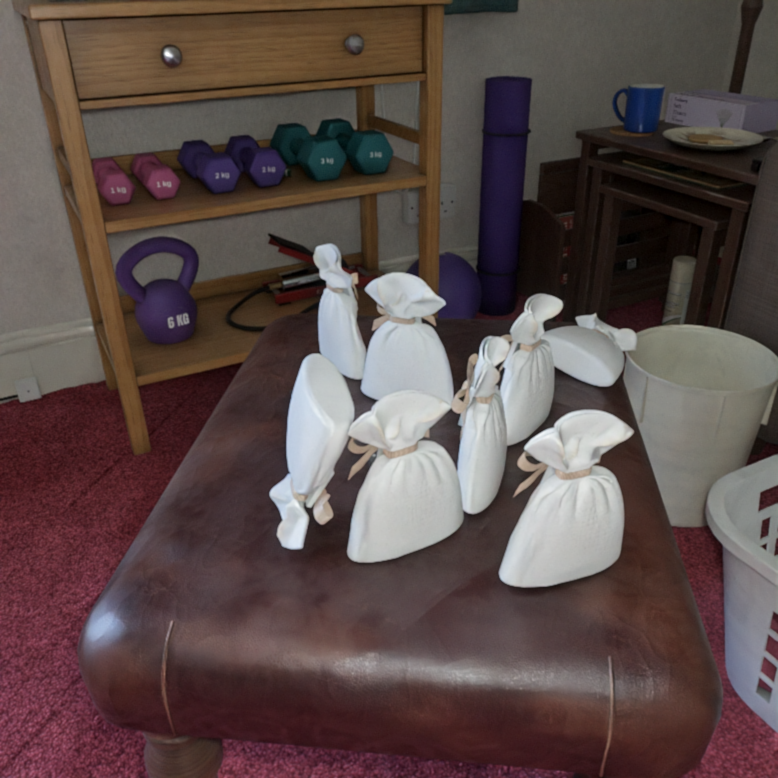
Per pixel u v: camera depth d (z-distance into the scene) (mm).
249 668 522
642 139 1650
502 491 658
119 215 1299
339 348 830
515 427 708
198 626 538
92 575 1193
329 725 527
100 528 1293
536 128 2026
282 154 1586
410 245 2002
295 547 577
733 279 1479
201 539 612
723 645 1053
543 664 508
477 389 578
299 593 559
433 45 1400
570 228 1896
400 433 546
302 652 523
